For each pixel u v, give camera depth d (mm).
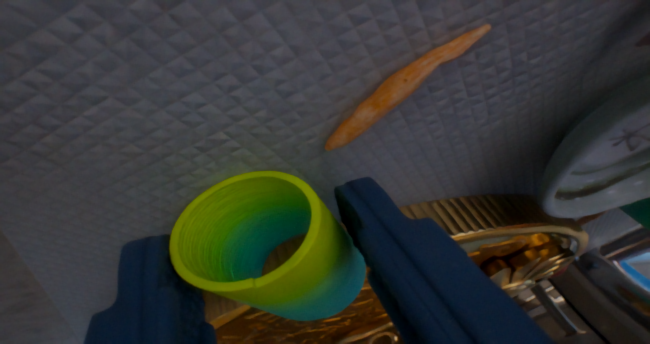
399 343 210
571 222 165
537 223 146
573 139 104
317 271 86
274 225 126
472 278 65
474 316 58
